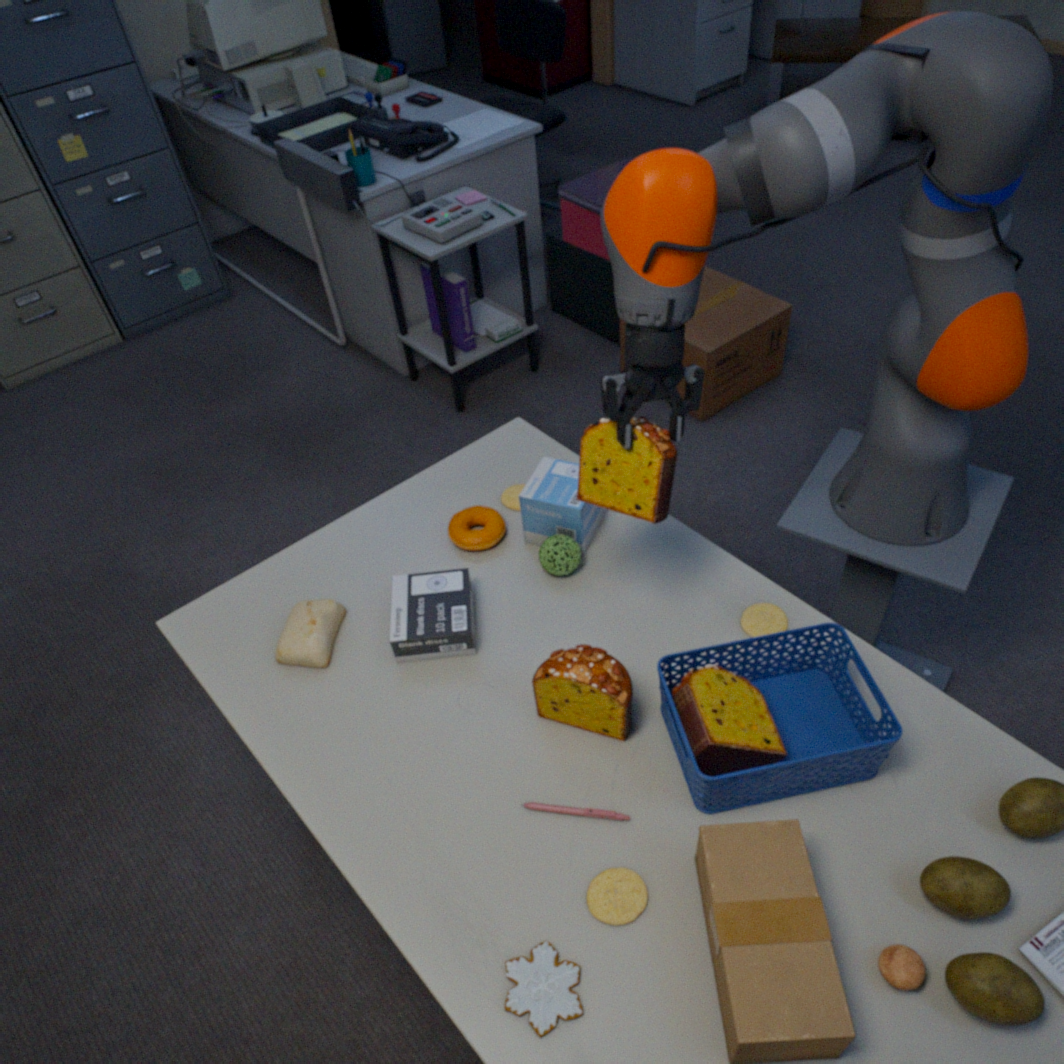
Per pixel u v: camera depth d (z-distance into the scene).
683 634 1.362
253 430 3.023
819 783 1.144
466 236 2.629
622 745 1.230
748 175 1.005
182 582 2.526
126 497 2.814
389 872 1.123
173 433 3.043
